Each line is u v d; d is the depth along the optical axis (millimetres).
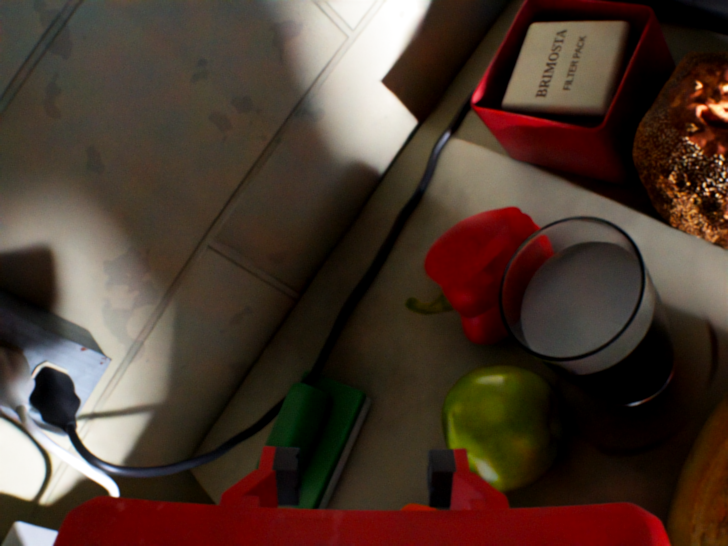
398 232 611
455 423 419
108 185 489
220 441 627
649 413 429
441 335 543
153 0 451
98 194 487
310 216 620
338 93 584
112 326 538
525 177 559
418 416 525
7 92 413
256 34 513
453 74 655
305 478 536
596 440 442
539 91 498
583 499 429
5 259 459
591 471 435
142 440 602
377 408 548
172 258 549
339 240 653
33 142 439
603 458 434
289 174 588
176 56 481
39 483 547
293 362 617
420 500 494
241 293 607
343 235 653
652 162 412
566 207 527
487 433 405
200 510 222
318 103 576
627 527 214
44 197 461
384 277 599
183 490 657
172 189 525
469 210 578
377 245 618
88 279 509
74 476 569
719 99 379
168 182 520
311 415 531
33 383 421
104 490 596
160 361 581
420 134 645
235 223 574
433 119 643
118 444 587
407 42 605
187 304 576
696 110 388
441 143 618
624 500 414
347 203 640
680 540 331
